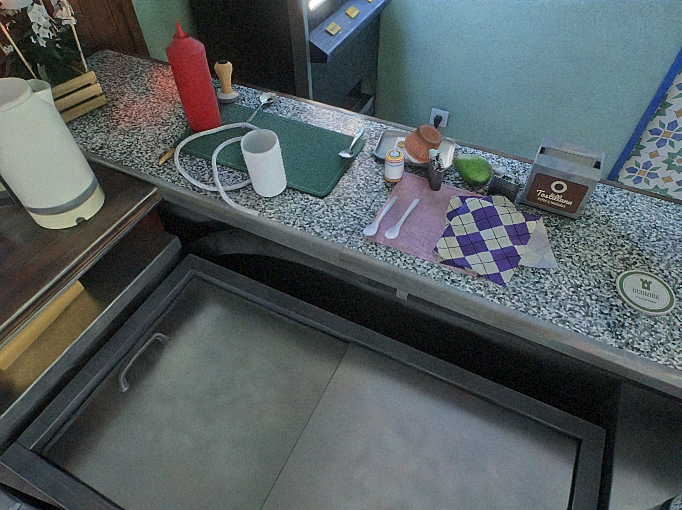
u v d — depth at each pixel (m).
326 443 0.819
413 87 2.195
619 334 0.707
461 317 0.848
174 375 0.927
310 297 1.199
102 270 1.008
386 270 0.800
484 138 2.212
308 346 0.966
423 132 0.924
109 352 0.937
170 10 1.534
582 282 0.773
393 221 0.871
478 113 2.135
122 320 1.008
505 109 2.061
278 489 0.771
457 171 0.966
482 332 0.960
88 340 0.924
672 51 1.628
